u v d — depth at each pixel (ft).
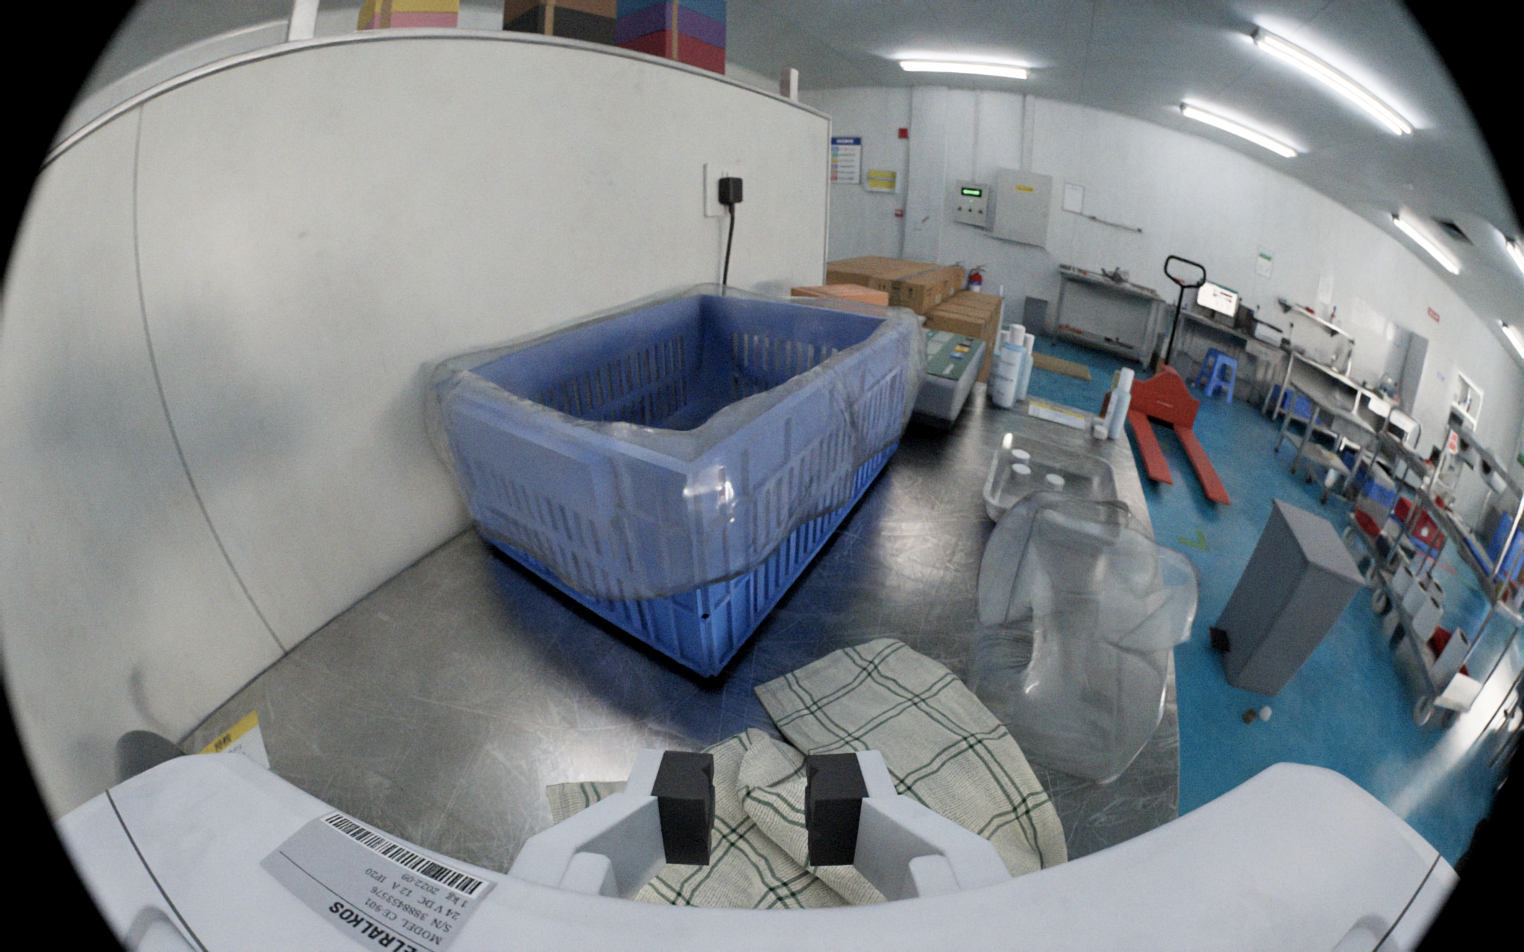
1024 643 1.164
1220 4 2.651
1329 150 4.405
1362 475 6.227
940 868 0.172
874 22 8.720
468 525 1.568
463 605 1.237
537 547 1.265
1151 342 12.828
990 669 1.101
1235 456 8.234
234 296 0.649
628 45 2.282
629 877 0.211
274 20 2.251
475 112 1.069
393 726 0.861
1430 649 1.822
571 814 0.706
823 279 3.524
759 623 1.202
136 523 0.465
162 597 0.547
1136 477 1.933
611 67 1.408
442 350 1.307
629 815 0.215
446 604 1.232
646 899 0.583
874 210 17.575
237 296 0.657
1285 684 2.971
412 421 1.278
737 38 10.411
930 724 0.830
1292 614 2.763
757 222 2.598
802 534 1.333
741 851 0.702
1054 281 15.284
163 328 0.469
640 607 1.112
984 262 16.383
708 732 0.971
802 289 2.493
